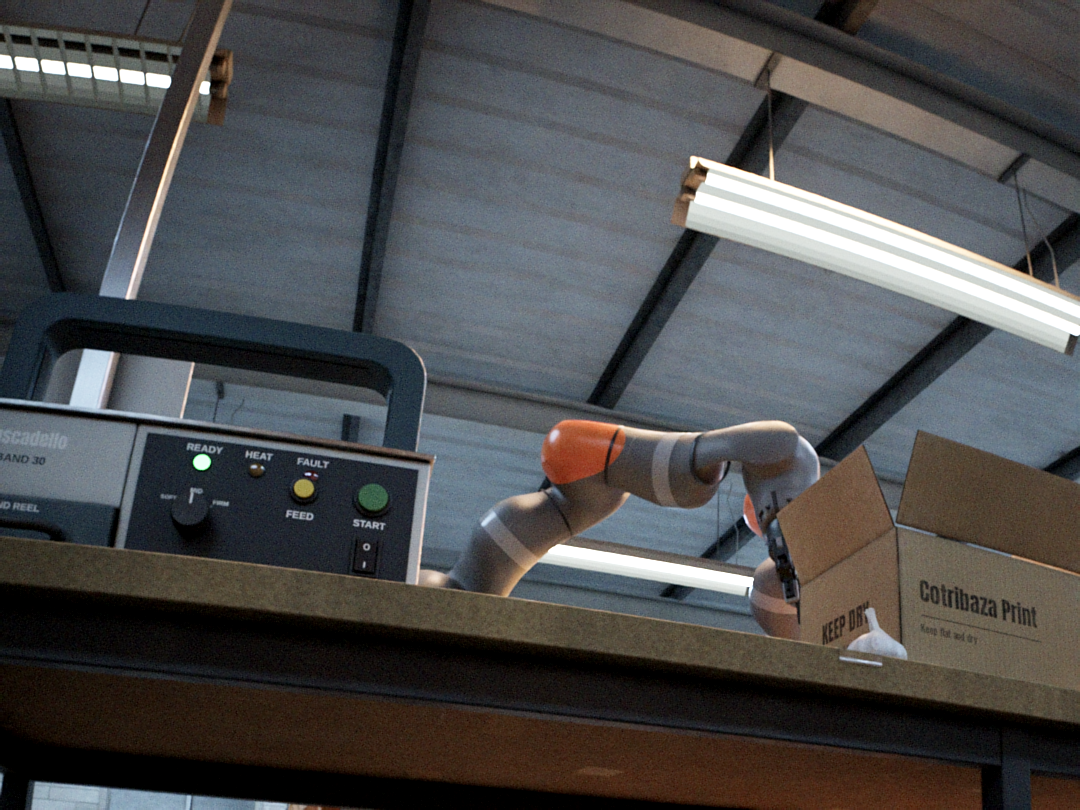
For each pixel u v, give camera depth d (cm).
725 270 431.9
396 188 377.2
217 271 425.3
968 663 111.3
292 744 122.6
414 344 496.3
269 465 90.8
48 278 399.4
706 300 455.3
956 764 98.7
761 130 341.7
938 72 294.1
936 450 109.1
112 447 85.6
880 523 112.8
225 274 428.0
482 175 371.2
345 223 397.7
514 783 147.1
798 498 125.4
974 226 389.5
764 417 567.1
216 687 95.0
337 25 292.7
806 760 123.6
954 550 113.4
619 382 508.2
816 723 92.0
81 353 141.8
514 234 412.7
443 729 111.9
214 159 352.2
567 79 322.2
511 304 464.2
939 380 513.1
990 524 114.8
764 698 90.4
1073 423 544.6
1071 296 287.6
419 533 95.4
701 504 166.2
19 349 95.7
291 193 379.6
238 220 394.4
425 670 79.6
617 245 416.3
